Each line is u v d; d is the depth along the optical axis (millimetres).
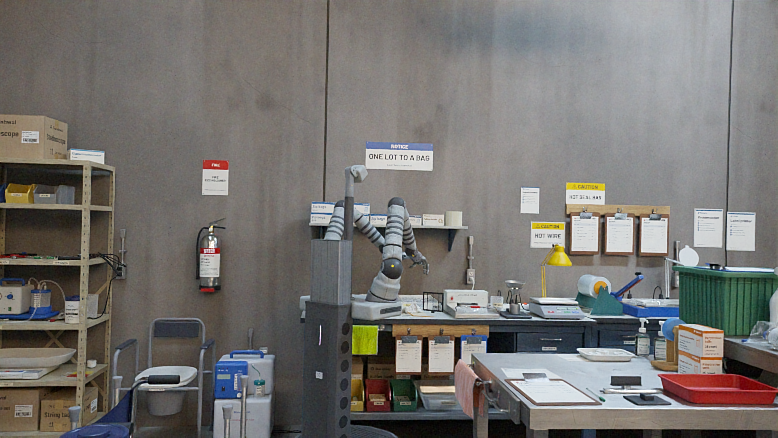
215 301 4313
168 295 4284
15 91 4197
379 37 4426
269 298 4348
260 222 4343
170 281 4286
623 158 4591
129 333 4260
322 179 4385
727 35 4667
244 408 2661
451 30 4474
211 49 4317
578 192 4555
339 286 3078
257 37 4346
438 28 4465
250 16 4342
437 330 3668
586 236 4517
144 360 4268
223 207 4320
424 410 3724
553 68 4543
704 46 4650
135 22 4270
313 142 4380
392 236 3246
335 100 4395
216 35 4320
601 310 4006
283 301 4357
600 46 4577
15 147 3810
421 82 4453
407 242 3566
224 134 4323
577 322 3728
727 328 2439
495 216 4500
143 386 3760
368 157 4412
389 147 4426
